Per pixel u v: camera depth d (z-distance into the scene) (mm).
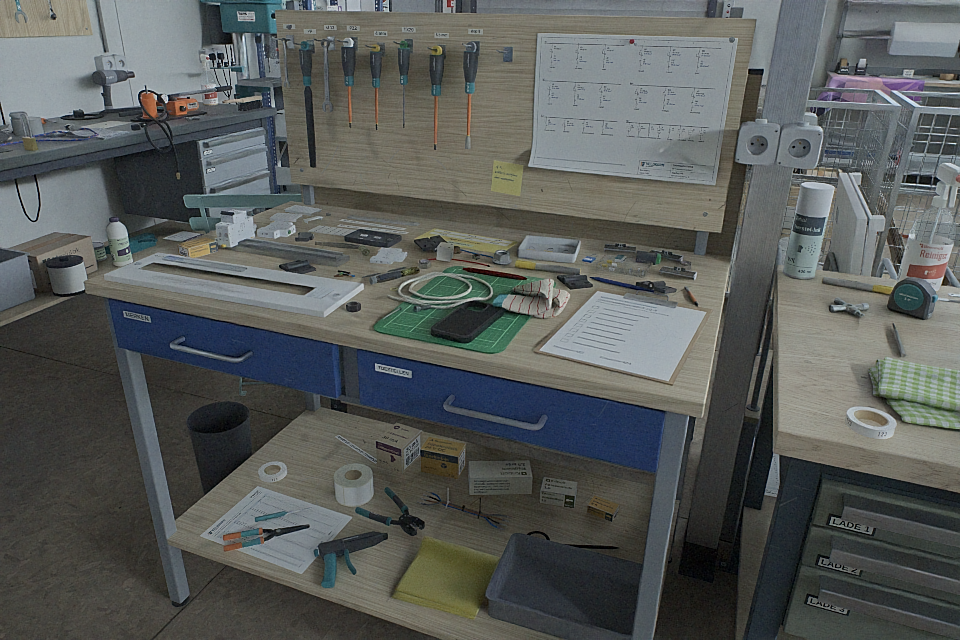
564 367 1080
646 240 1693
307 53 1710
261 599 1771
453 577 1545
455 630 1424
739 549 1837
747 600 1498
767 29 6594
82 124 3161
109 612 1726
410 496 1812
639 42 1455
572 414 1082
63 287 2974
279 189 4990
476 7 7447
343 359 1239
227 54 4317
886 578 1029
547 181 1644
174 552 1684
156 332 1365
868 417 989
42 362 2917
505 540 1667
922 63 6250
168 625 1693
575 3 7087
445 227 1760
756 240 1502
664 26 1427
